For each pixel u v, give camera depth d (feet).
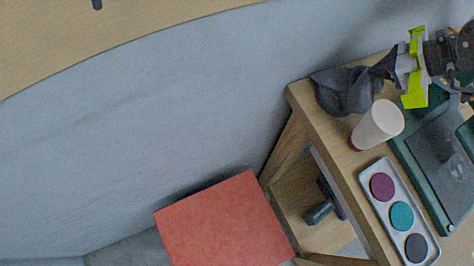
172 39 0.801
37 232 1.692
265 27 0.967
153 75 0.913
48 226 1.698
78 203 1.603
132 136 1.217
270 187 3.524
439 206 1.185
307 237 3.258
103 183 1.525
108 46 0.647
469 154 1.016
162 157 1.628
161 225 2.233
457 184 1.228
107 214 2.155
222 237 2.232
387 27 1.431
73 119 0.874
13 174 0.926
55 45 0.542
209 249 2.178
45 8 0.444
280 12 0.920
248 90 1.383
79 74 0.712
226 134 1.808
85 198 1.589
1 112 0.632
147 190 2.082
